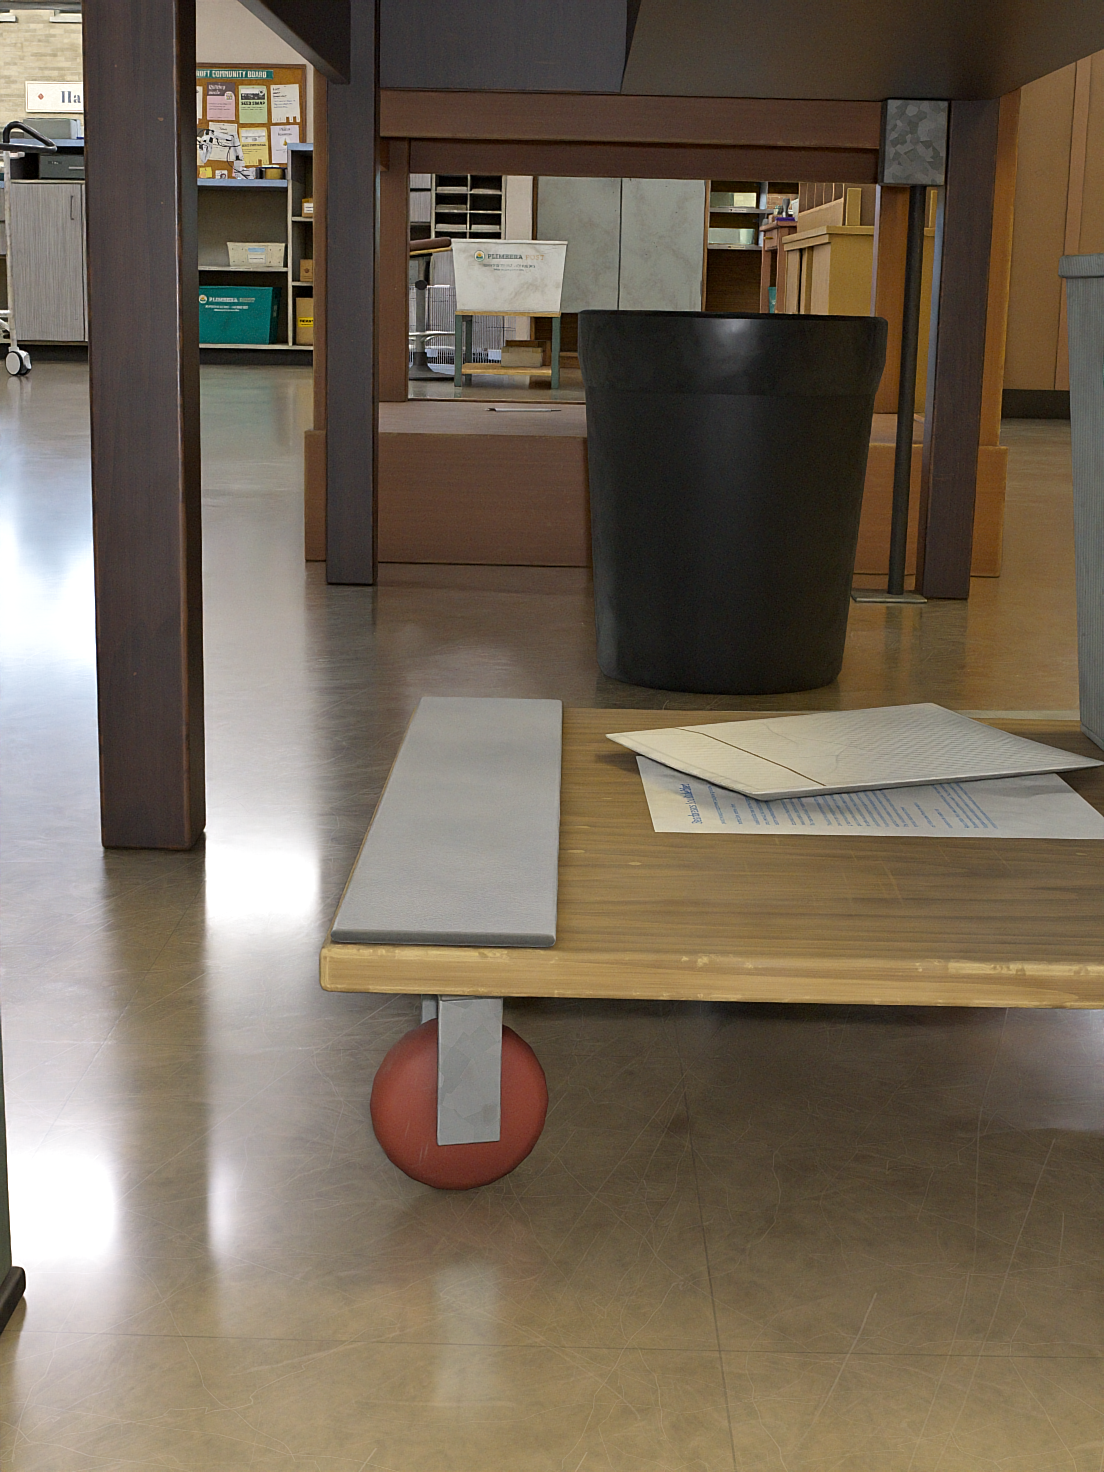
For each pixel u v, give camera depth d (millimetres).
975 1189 916
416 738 1176
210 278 10747
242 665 2141
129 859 1412
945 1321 796
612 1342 775
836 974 819
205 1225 864
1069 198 6952
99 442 1372
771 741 1140
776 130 2845
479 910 853
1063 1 1714
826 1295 815
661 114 2842
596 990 822
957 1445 709
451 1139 879
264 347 10312
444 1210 884
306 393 7637
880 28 1922
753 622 2018
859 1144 963
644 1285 821
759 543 1996
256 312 10341
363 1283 817
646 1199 899
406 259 3754
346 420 2689
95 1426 708
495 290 8345
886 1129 981
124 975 1175
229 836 1477
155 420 1368
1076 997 820
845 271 7200
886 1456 701
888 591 2734
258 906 1312
